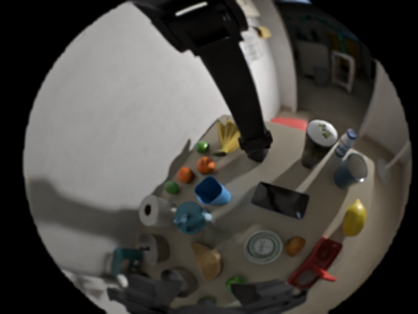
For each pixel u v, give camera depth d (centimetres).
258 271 19.4
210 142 48.2
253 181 33.2
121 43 11.3
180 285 8.1
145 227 40.5
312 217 21.2
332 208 19.3
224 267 23.1
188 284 18.8
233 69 10.5
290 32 178.9
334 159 24.4
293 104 110.7
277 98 109.4
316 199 22.8
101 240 26.4
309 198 23.9
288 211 24.4
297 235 20.8
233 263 23.1
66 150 13.6
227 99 14.8
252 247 23.3
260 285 5.2
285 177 29.7
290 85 90.8
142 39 15.1
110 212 30.4
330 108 100.0
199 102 44.7
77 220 17.5
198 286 21.0
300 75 157.0
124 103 24.4
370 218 30.0
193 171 44.3
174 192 39.3
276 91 101.2
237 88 13.1
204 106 47.5
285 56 62.5
